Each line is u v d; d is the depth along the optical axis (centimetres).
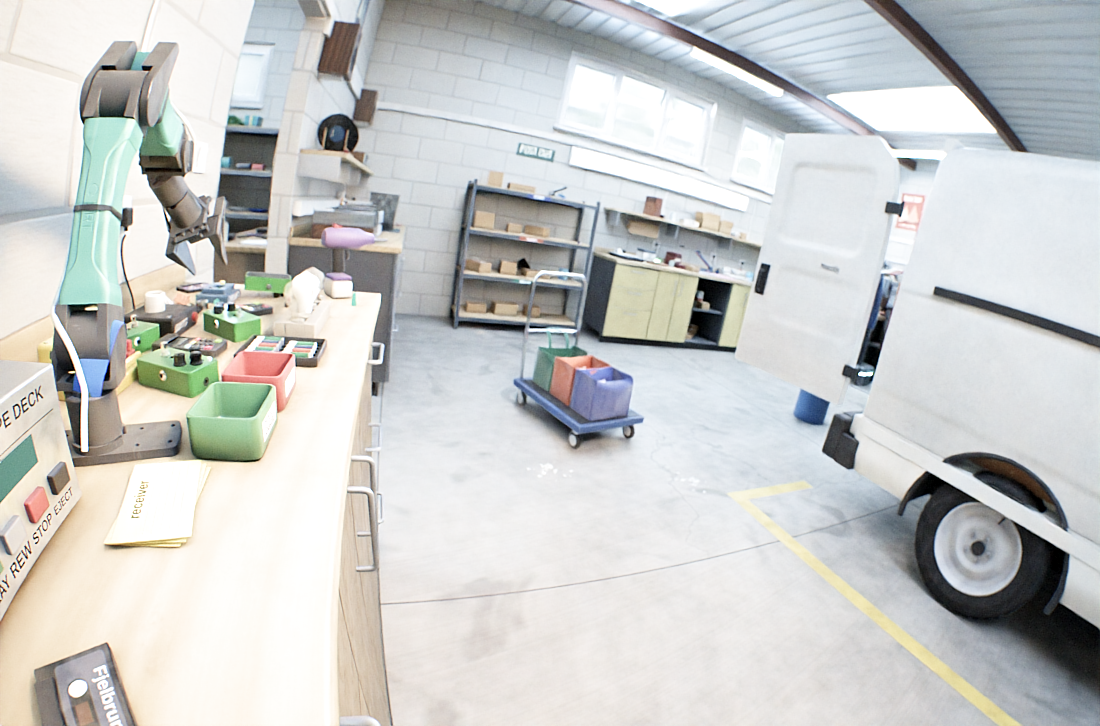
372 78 355.5
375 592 103.2
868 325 485.9
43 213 32.7
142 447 31.0
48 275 36.5
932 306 182.0
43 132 27.7
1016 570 141.0
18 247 28.0
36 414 16.5
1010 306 151.4
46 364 18.1
